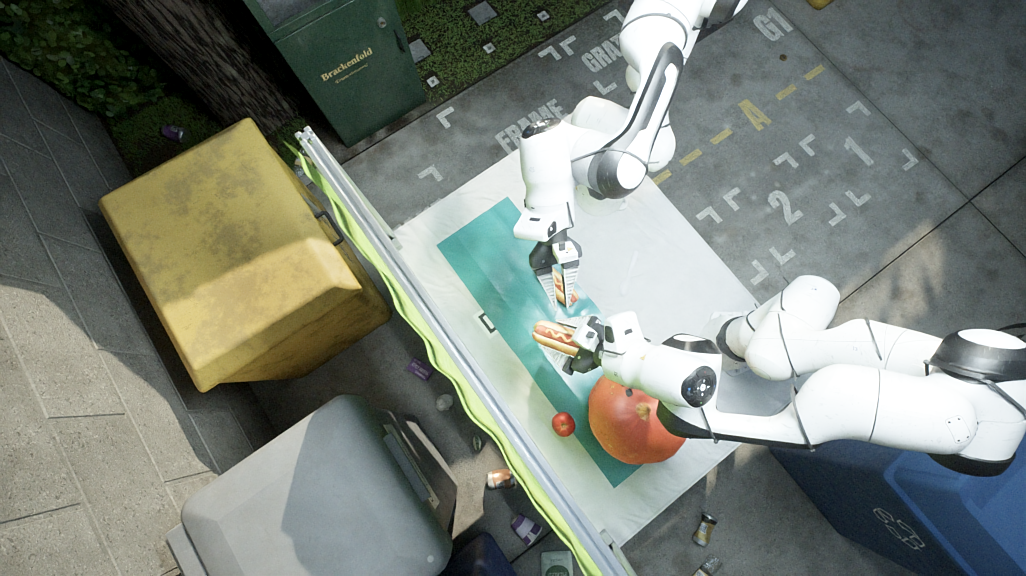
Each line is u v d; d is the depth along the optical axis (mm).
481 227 1360
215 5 1695
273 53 2055
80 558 929
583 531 673
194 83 1900
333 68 1747
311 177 822
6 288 1166
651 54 710
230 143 1514
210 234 1428
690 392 682
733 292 1322
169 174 1473
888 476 1215
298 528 1009
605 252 1347
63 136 1845
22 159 1531
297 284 1403
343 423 1067
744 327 1070
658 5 718
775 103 2271
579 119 1035
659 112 720
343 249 1765
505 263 1336
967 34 2372
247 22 1878
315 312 1410
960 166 2200
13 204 1368
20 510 886
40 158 1620
